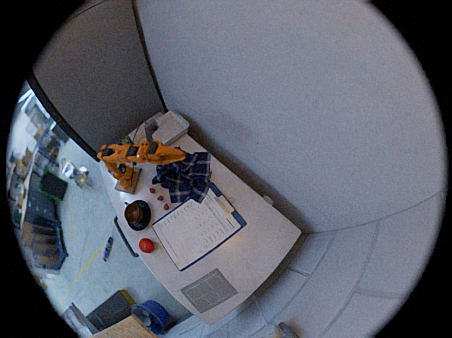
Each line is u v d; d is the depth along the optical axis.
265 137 0.418
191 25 0.239
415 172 0.076
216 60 0.312
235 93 0.370
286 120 0.312
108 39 0.251
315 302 0.202
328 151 0.269
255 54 0.228
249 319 0.329
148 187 0.544
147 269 0.995
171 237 0.448
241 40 0.216
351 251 0.243
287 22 0.124
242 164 0.668
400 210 0.130
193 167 0.575
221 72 0.339
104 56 0.308
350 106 0.162
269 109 0.328
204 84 0.434
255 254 0.429
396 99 0.070
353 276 0.166
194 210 0.501
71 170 0.985
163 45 0.382
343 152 0.235
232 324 0.351
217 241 0.449
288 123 0.314
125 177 0.448
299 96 0.238
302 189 0.443
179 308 0.815
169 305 0.819
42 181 0.709
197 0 0.150
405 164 0.099
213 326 0.403
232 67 0.300
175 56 0.402
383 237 0.153
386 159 0.142
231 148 0.638
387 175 0.151
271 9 0.115
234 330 0.298
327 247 0.379
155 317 0.579
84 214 1.174
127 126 0.731
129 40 0.346
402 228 0.100
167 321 0.703
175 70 0.480
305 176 0.391
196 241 0.446
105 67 0.358
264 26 0.157
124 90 0.552
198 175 0.539
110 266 0.923
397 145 0.106
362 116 0.151
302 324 0.156
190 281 0.374
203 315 0.302
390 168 0.139
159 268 0.388
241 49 0.238
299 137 0.316
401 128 0.085
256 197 0.533
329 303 0.159
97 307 0.473
